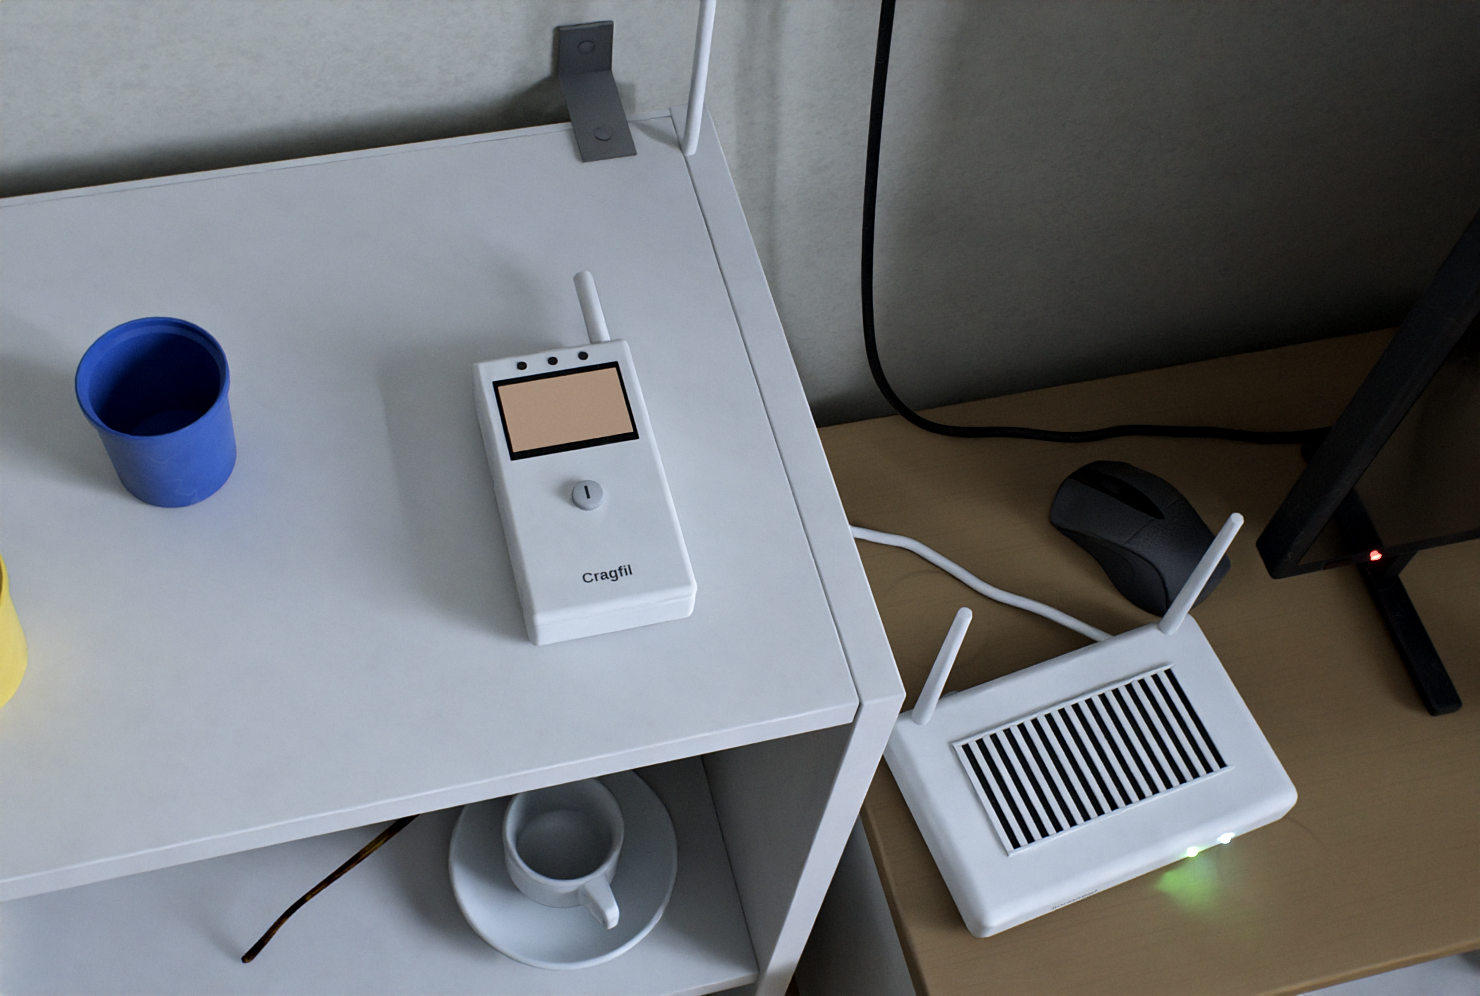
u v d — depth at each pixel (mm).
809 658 681
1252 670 1027
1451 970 1277
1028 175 976
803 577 699
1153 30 902
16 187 793
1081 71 914
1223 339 1180
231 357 727
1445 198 1105
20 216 753
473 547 693
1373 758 1005
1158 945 939
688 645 679
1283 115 990
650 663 674
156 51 749
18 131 766
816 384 1098
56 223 753
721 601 690
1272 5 909
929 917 936
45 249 746
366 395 724
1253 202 1054
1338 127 1013
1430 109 1021
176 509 690
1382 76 983
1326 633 1044
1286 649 1036
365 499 699
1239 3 901
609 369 711
